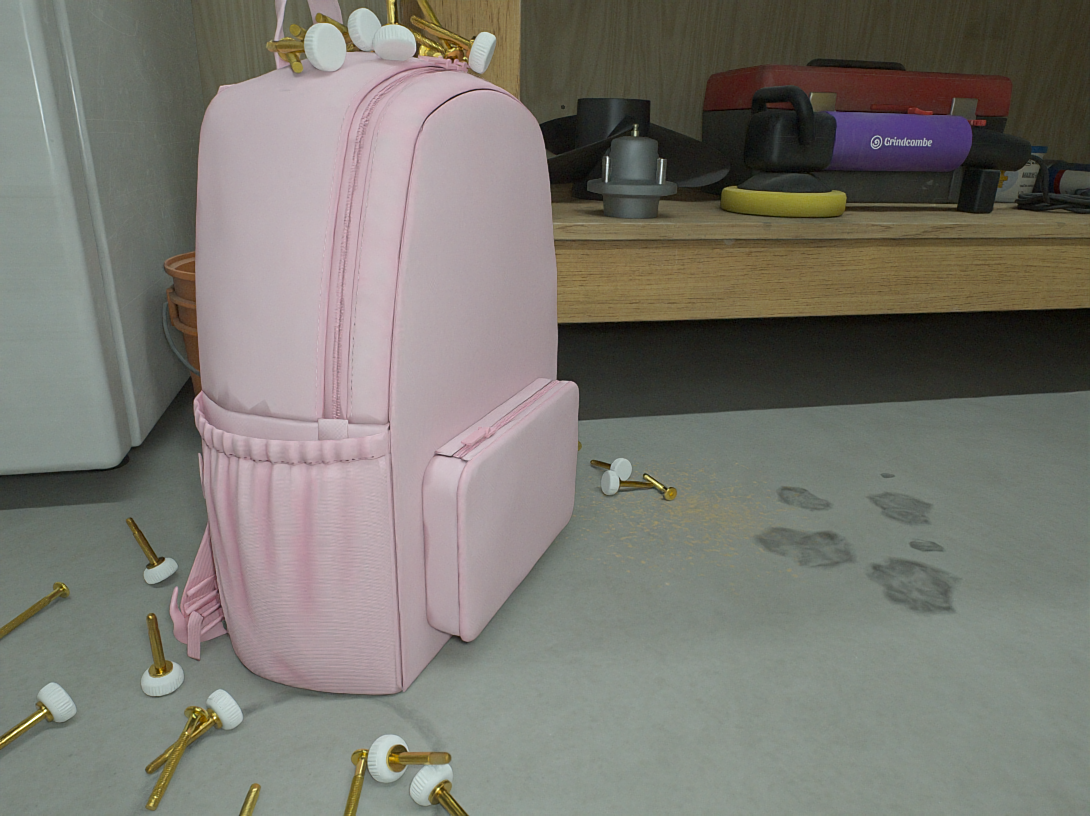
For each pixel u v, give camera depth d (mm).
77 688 466
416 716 451
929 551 649
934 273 883
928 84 1050
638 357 1191
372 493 412
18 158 569
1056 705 474
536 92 1232
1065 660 516
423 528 456
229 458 415
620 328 1366
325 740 432
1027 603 579
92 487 722
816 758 428
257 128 399
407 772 412
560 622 541
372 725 444
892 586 596
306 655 440
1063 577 615
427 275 413
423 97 402
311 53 396
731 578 601
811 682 488
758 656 511
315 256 391
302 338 398
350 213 389
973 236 871
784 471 797
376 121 391
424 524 454
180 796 393
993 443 886
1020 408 1007
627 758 425
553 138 1090
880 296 878
